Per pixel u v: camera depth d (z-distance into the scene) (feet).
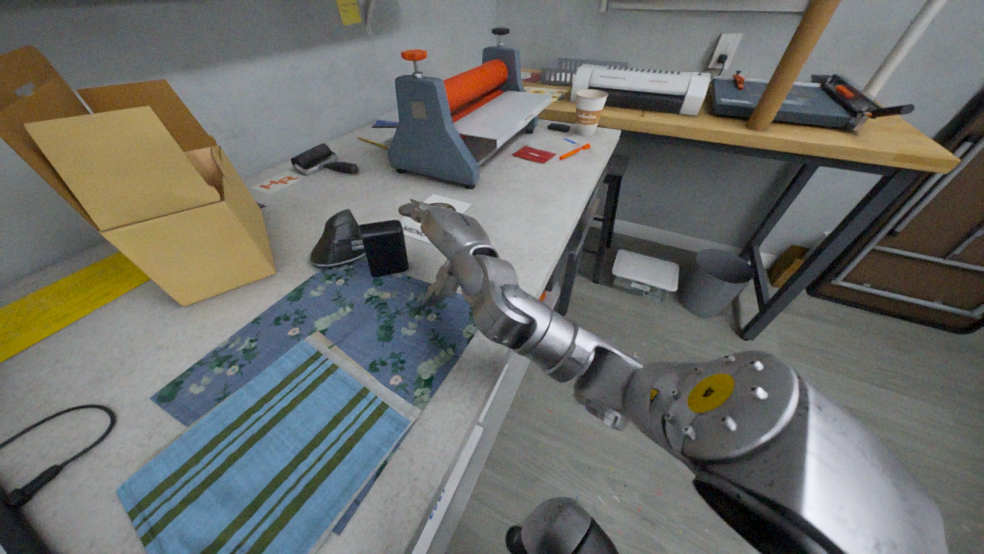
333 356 1.295
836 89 3.450
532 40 5.228
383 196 2.279
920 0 3.396
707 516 3.212
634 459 3.600
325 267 1.686
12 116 1.020
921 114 3.897
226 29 2.205
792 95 3.569
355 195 2.295
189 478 0.983
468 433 1.120
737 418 0.432
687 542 3.067
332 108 3.096
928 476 3.440
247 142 2.522
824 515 0.323
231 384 1.220
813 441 0.371
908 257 4.585
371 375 1.236
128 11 1.796
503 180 2.434
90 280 1.661
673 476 3.473
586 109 2.899
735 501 0.414
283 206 2.196
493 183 2.401
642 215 6.321
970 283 4.448
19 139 1.008
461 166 2.219
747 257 5.634
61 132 1.037
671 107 3.523
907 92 3.836
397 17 3.477
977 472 3.461
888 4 3.500
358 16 3.059
